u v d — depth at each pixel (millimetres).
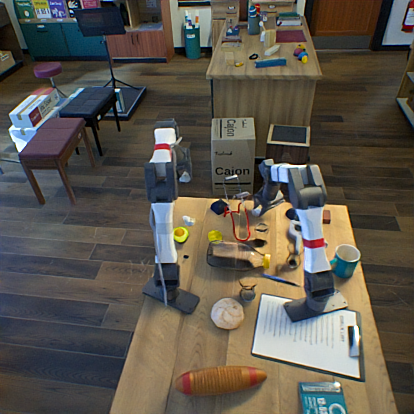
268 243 1368
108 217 2737
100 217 2742
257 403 937
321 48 5385
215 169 2710
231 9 4752
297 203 1029
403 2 4786
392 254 2305
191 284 1241
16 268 2393
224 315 1090
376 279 2164
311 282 1058
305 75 2532
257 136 2947
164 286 1126
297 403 931
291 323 1102
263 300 1170
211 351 1052
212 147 2585
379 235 2438
